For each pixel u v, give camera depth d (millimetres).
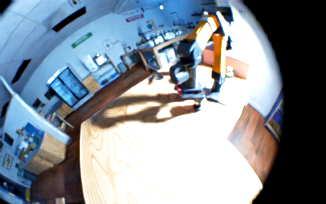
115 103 829
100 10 1993
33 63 2049
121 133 559
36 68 2671
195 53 197
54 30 1458
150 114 553
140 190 282
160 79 747
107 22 2907
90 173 439
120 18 2946
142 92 747
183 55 236
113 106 811
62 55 3026
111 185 345
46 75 3129
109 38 3400
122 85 3321
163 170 306
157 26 3614
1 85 798
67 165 1829
